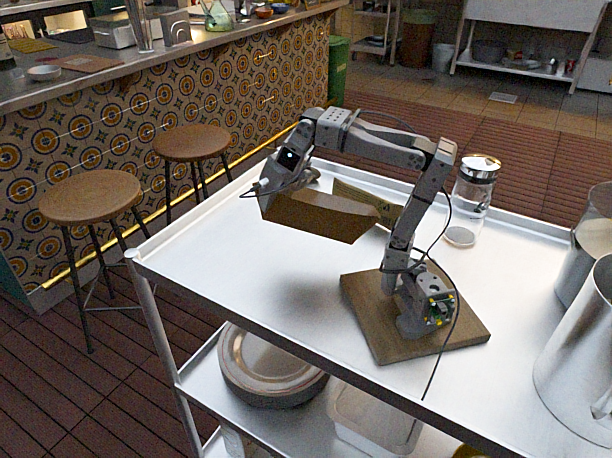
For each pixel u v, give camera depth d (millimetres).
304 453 811
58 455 1313
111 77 1569
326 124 477
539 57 4512
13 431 1373
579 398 455
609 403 430
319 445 823
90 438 1357
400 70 4658
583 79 4070
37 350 1634
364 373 511
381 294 632
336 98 3351
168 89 2002
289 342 558
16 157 1499
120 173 1463
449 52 4445
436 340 563
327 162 953
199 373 953
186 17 1854
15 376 1540
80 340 1675
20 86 1401
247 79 2491
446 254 730
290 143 501
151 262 712
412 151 460
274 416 871
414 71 4630
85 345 1655
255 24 2212
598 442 461
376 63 4880
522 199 2525
